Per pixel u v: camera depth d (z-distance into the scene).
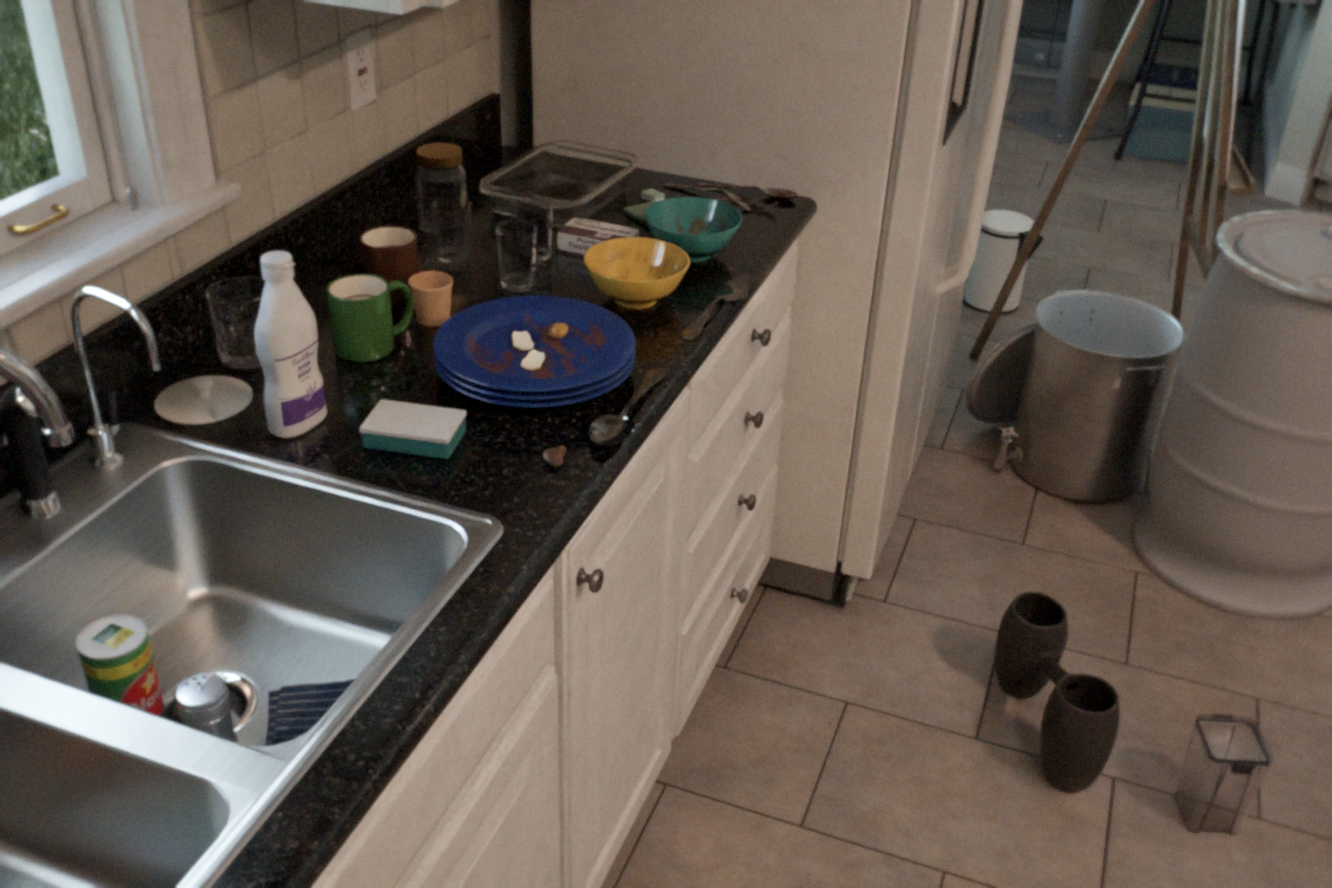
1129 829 2.282
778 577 2.776
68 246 1.537
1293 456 2.579
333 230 1.997
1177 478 2.788
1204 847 2.253
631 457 1.605
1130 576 2.899
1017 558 2.941
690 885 2.147
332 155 1.978
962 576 2.878
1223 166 3.137
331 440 1.576
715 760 2.386
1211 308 2.639
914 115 2.174
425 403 1.657
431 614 1.304
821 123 2.239
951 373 3.667
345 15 1.930
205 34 1.653
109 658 1.264
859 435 2.533
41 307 1.444
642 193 2.263
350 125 2.006
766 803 2.303
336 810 1.093
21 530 1.398
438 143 2.099
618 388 1.707
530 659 1.466
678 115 2.327
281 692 1.464
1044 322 3.182
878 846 2.230
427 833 1.294
